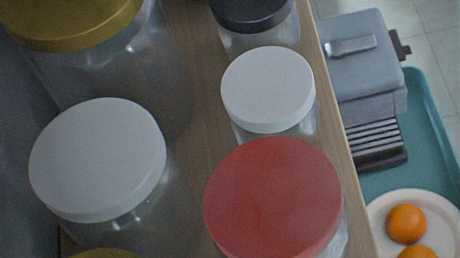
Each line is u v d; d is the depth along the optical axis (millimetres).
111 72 552
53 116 525
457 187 1211
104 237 474
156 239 471
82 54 564
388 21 2482
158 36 570
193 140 513
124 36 547
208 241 468
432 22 2468
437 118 1256
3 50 459
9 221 408
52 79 542
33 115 485
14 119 450
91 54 564
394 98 1065
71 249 471
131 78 548
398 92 1055
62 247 472
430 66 2362
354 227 468
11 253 401
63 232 478
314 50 553
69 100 539
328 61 1056
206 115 525
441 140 1262
